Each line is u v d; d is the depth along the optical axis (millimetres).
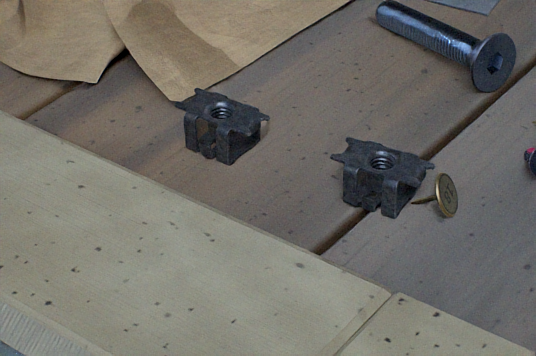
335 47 517
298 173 450
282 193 442
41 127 477
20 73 508
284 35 520
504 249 415
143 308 356
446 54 498
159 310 355
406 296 357
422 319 350
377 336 345
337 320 350
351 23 532
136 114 482
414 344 342
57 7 511
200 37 516
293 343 344
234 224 385
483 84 484
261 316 352
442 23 503
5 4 550
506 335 383
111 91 495
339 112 480
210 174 451
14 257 375
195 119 453
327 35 525
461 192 440
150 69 488
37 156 415
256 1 545
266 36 519
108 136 471
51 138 423
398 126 472
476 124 472
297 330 348
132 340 346
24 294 361
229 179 449
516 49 514
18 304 359
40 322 354
